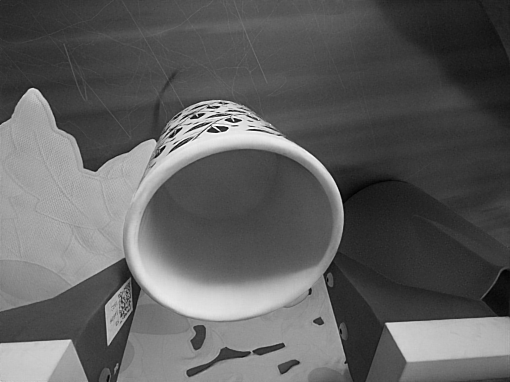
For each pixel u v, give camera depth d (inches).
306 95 7.14
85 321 3.07
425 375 2.80
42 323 3.03
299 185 5.62
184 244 5.78
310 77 6.97
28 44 5.50
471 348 2.82
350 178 8.52
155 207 5.33
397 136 8.25
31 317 3.12
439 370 2.79
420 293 3.67
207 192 7.35
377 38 6.93
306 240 5.19
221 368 10.91
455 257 5.60
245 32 6.24
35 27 5.42
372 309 3.34
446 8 6.99
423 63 7.47
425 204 7.23
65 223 7.14
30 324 3.01
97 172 6.78
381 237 6.99
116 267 4.35
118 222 7.44
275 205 6.78
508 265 5.33
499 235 11.27
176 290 4.52
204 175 7.13
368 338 3.43
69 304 3.37
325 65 6.93
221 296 4.97
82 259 7.66
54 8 5.36
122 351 3.99
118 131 6.53
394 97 7.70
